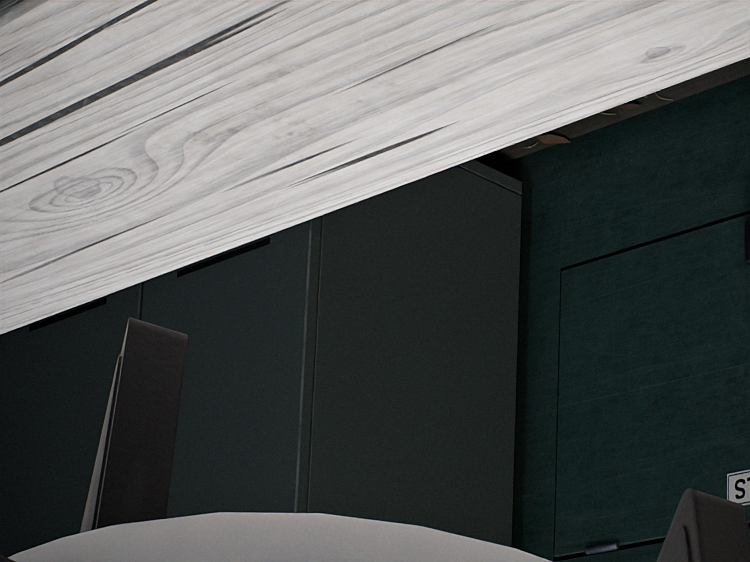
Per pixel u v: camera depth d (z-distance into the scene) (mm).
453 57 433
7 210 526
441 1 411
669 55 427
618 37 421
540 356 2659
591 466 2556
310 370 2386
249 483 2410
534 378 2659
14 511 2765
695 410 2452
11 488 2780
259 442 2411
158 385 135
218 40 432
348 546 110
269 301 2447
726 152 2496
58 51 440
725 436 2412
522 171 2747
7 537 2765
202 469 2481
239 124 470
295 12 418
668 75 436
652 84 440
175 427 133
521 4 410
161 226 530
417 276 2529
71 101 463
